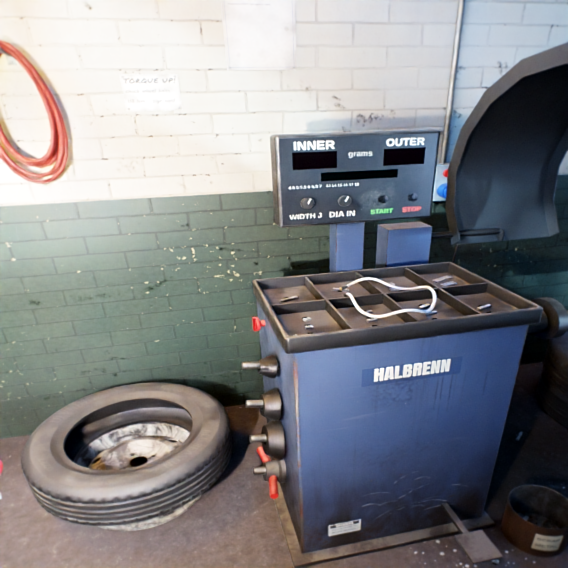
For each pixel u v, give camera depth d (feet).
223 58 4.735
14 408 6.104
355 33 4.888
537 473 5.452
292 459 4.108
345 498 4.196
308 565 4.389
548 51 3.447
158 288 5.751
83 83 4.577
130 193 5.155
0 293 5.364
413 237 4.822
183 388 5.692
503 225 5.203
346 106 5.215
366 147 3.944
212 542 4.672
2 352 5.705
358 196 4.135
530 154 4.999
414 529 4.652
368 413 3.758
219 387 6.656
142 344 6.067
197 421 5.140
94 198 5.099
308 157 3.876
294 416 3.672
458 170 4.949
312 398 3.555
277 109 5.074
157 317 5.932
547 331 4.562
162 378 6.378
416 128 5.504
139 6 4.385
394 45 5.024
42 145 4.752
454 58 5.161
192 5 4.470
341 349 3.394
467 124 4.496
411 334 3.386
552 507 4.731
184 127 4.959
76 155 4.862
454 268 4.591
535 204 5.292
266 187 5.450
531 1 5.114
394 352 3.516
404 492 4.339
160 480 4.291
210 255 5.695
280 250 5.863
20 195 4.926
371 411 3.754
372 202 4.191
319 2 4.685
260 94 4.967
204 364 6.418
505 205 5.221
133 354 6.108
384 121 5.385
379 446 3.970
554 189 5.123
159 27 4.495
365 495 4.237
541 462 5.620
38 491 4.359
